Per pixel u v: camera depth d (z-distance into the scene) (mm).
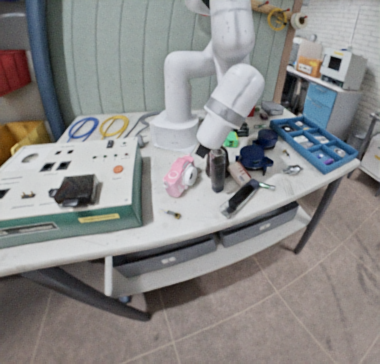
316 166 539
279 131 682
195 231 258
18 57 146
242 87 277
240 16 261
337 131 2261
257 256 866
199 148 270
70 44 301
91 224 147
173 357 241
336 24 2554
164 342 279
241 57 304
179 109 428
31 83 202
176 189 297
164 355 235
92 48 365
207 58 458
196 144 501
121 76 477
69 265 319
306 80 2312
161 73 581
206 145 262
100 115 447
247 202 362
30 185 100
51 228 98
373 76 2171
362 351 370
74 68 338
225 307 528
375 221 1286
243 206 348
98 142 262
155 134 425
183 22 555
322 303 634
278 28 782
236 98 275
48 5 202
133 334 251
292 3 803
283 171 475
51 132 274
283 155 573
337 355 362
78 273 320
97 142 261
